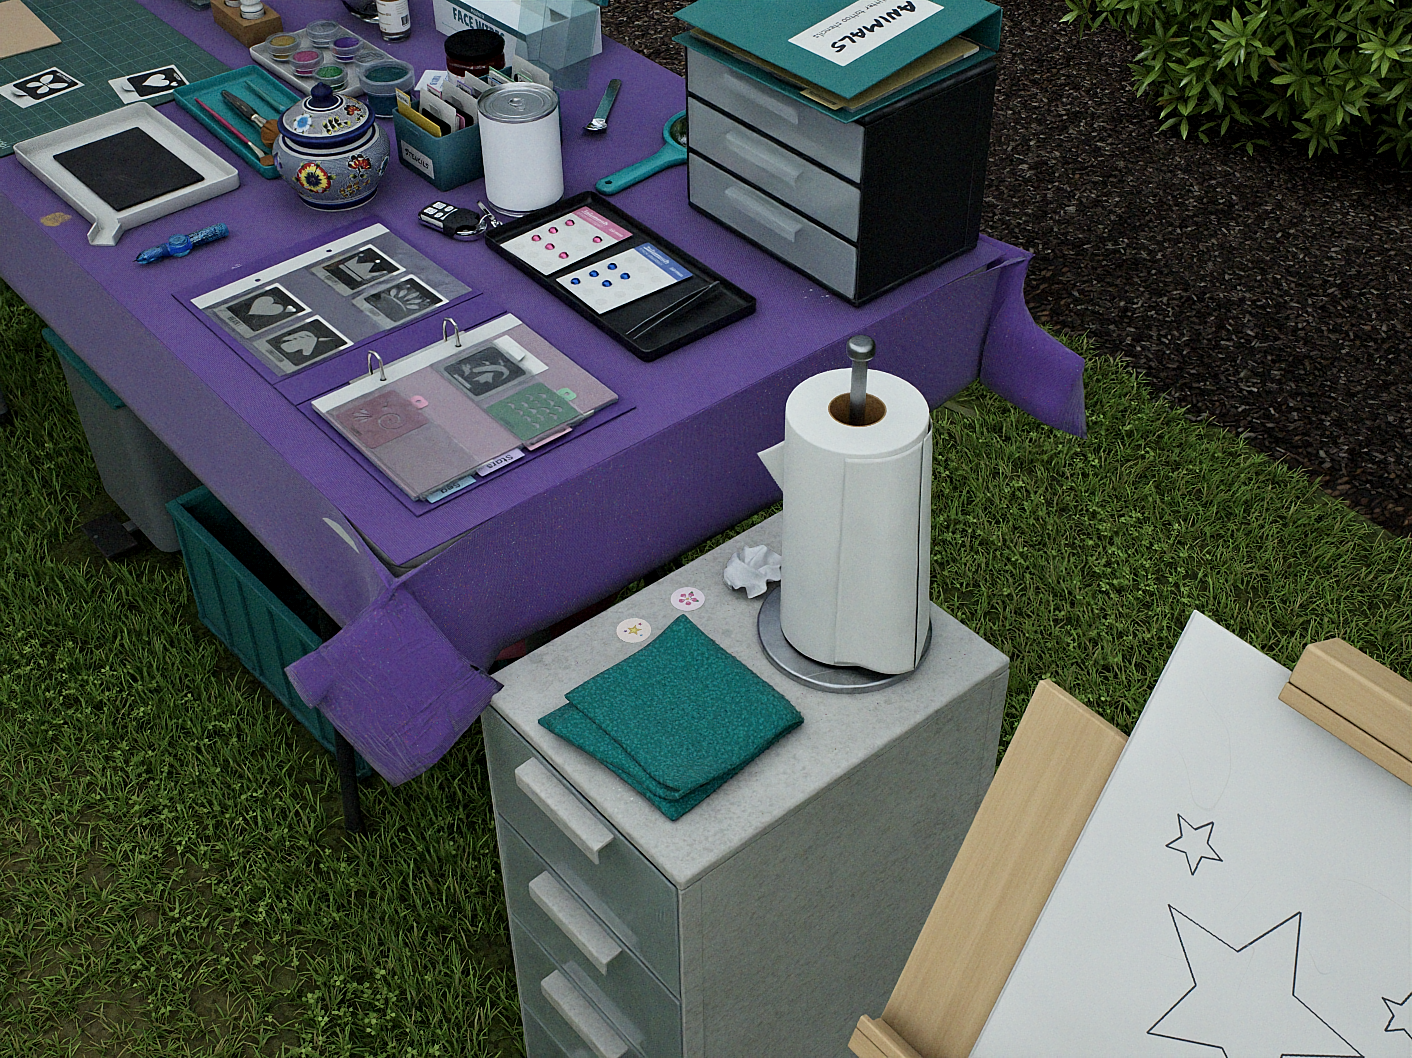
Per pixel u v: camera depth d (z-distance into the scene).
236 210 1.781
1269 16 3.060
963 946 0.903
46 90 1.981
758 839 1.325
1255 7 3.064
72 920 2.004
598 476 1.466
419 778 2.155
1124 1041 0.835
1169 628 2.334
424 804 2.125
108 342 1.746
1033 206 3.195
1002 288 1.723
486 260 1.703
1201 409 2.719
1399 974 0.738
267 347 1.588
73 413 2.733
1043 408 1.751
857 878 1.473
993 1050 0.890
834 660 1.421
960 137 1.597
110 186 1.810
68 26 2.110
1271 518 2.500
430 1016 1.906
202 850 2.062
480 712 1.427
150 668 2.295
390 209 1.779
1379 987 0.745
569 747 1.379
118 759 2.168
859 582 1.362
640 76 1.999
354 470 1.456
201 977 1.941
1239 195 3.213
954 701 1.421
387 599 1.365
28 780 2.174
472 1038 1.884
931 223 1.635
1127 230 3.125
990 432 2.690
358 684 1.401
